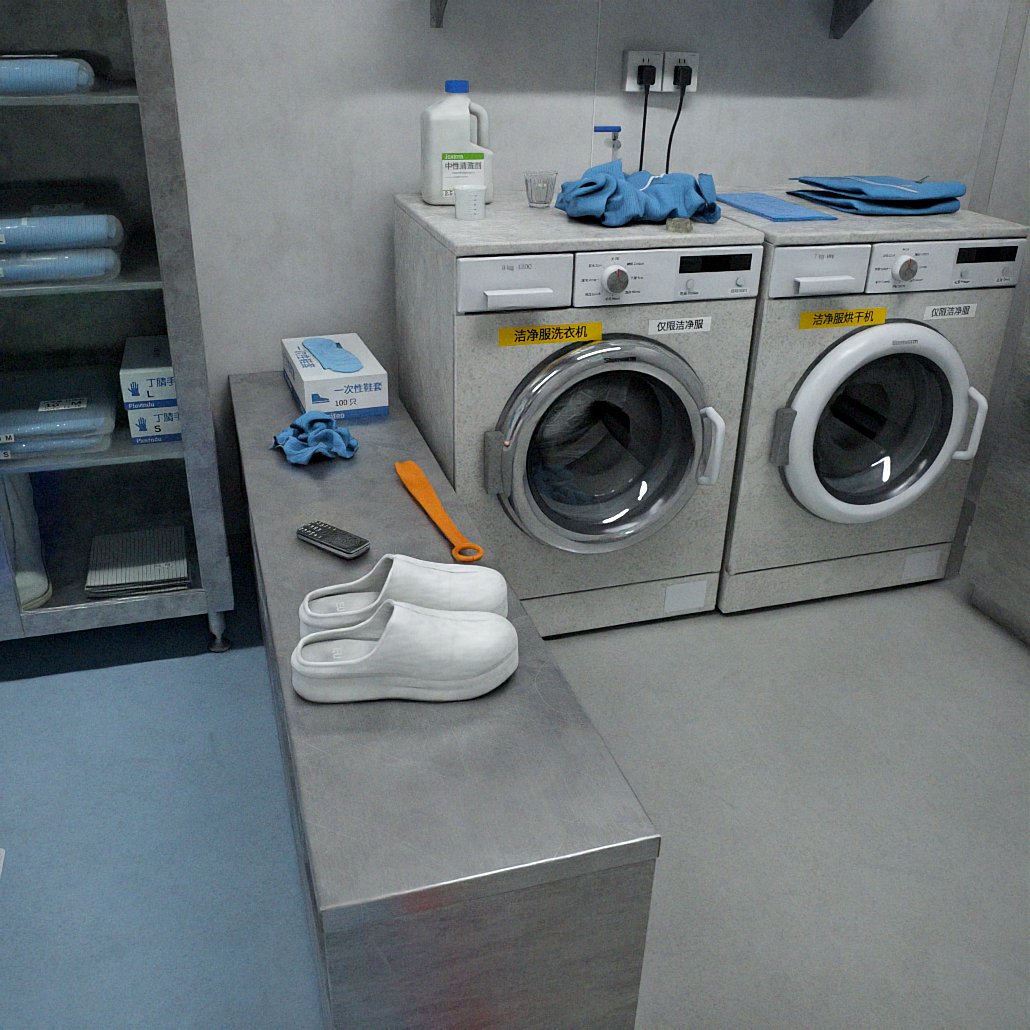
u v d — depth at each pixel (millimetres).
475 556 1497
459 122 1953
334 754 1120
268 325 2261
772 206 2073
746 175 2449
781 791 1729
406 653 1183
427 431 2088
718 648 2121
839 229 1902
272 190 2136
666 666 2058
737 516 2107
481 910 986
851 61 2399
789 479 2072
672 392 1903
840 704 1955
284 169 2124
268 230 2170
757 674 2040
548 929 1030
